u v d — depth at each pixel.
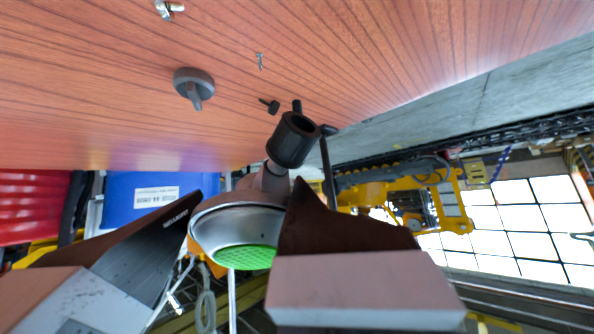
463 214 4.198
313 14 0.145
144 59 0.170
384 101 0.308
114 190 0.769
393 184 5.373
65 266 0.064
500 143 4.787
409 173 4.642
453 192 4.348
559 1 0.158
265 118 0.322
